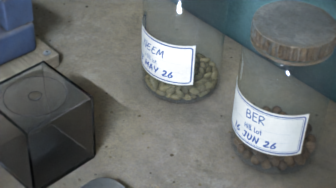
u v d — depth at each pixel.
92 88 0.767
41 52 0.785
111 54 0.817
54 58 0.783
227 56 0.823
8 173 0.662
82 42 0.834
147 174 0.668
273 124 0.629
